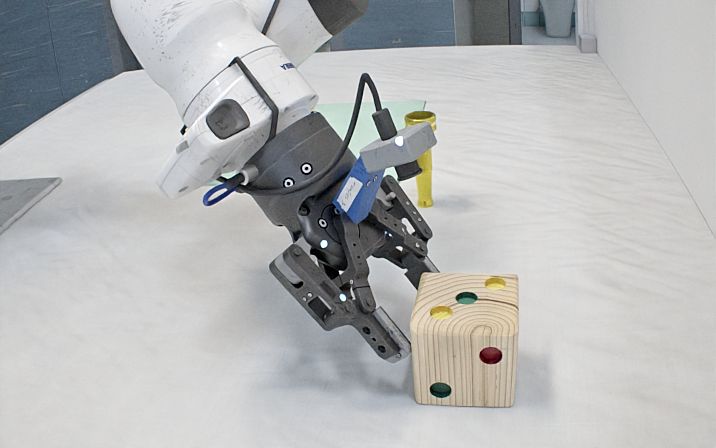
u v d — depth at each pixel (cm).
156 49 40.1
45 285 61.4
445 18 229.3
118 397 45.1
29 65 274.7
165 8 39.4
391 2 230.4
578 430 38.2
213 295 57.4
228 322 53.4
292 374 46.6
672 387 40.1
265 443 40.3
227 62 39.5
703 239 57.2
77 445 40.1
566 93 103.2
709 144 58.3
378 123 37.6
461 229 64.3
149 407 44.0
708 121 58.2
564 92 103.7
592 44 127.7
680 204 64.3
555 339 47.1
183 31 39.5
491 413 40.9
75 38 262.8
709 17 53.5
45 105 284.0
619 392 40.8
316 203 41.6
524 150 81.7
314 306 39.7
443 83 113.8
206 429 41.7
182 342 51.2
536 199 68.7
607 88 104.6
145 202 78.4
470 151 83.0
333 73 128.2
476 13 377.5
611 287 52.2
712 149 57.4
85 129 113.9
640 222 61.7
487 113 96.4
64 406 44.0
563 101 99.3
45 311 56.8
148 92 133.5
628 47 96.4
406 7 230.2
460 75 118.0
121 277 61.8
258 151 40.3
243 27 41.4
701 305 47.9
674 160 72.8
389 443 39.5
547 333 47.9
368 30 237.5
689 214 62.0
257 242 65.9
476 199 70.1
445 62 128.4
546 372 43.9
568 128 87.9
